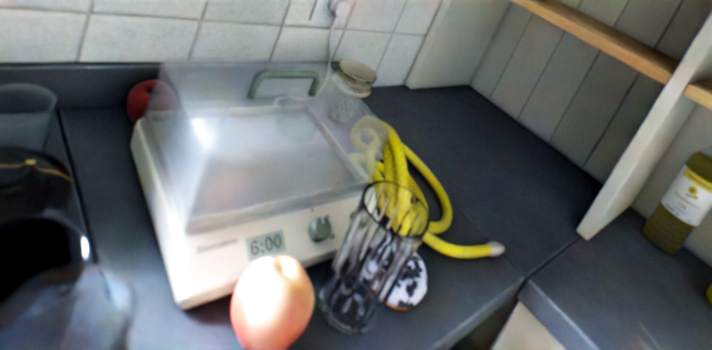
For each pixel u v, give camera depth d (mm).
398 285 525
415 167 822
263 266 430
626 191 859
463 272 627
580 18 994
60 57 602
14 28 553
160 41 682
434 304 558
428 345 504
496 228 749
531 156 1053
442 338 519
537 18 1211
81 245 353
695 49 734
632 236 897
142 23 652
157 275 458
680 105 803
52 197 427
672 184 897
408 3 1028
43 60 590
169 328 417
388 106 1004
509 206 824
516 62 1240
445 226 672
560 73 1154
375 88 1063
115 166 562
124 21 634
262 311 400
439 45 1132
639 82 1028
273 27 809
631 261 814
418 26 1093
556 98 1155
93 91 629
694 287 816
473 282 617
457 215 740
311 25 866
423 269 563
